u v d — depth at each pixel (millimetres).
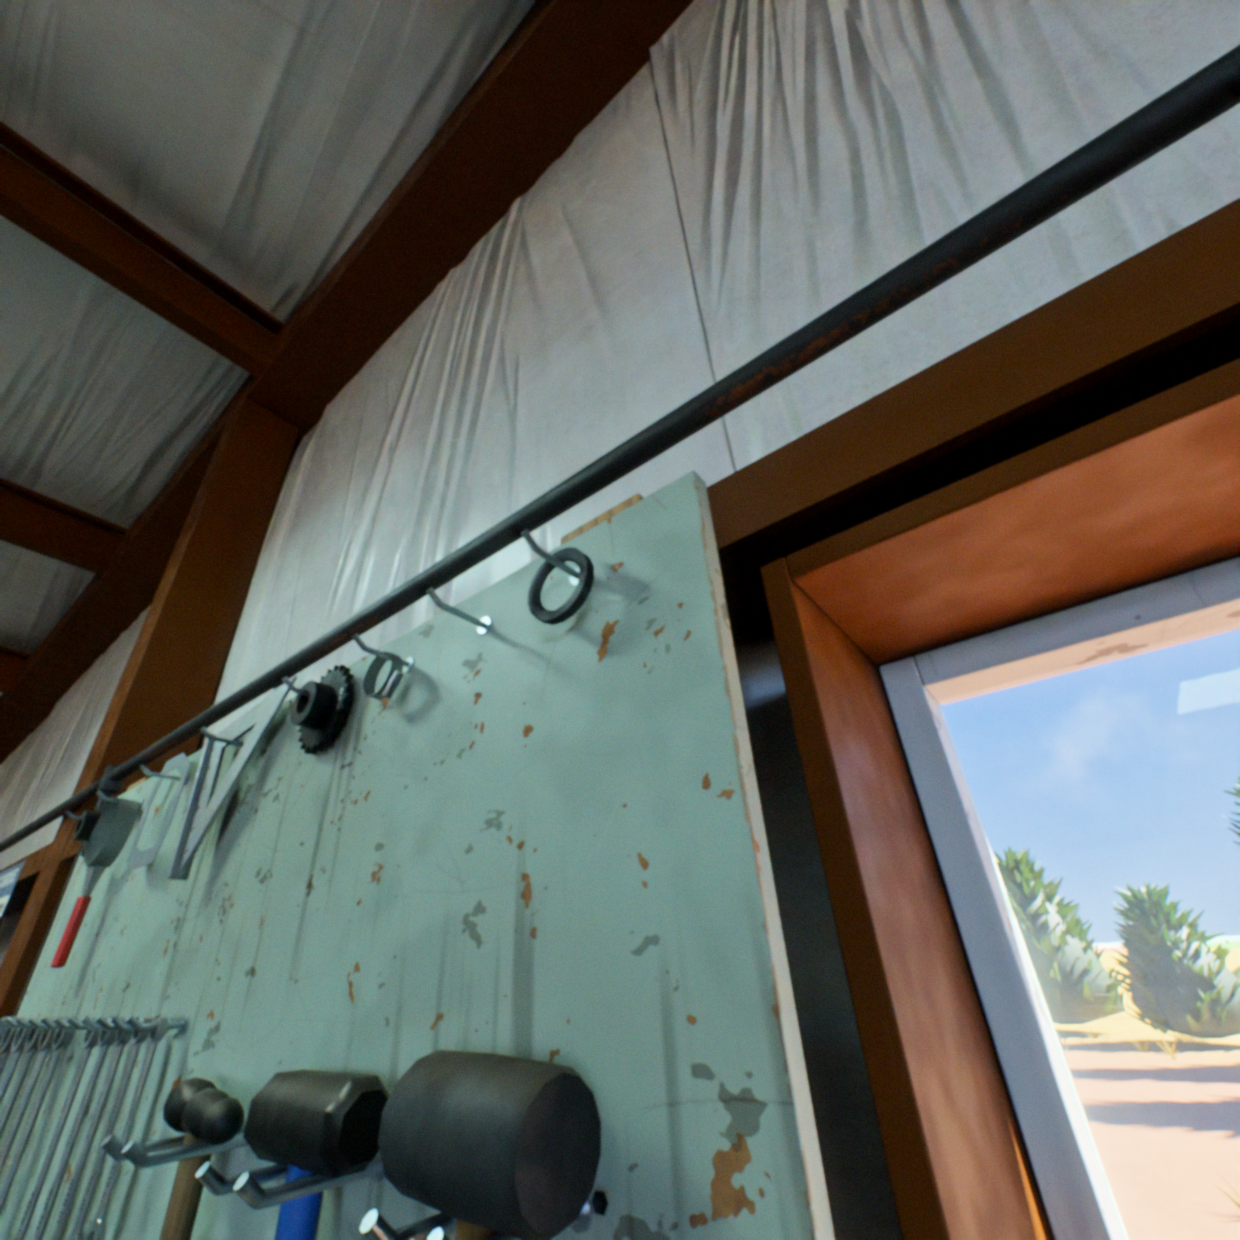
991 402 364
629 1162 275
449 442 1368
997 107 703
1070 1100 375
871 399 421
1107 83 630
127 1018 559
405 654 589
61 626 3189
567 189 1496
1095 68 646
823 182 867
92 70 1591
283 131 1739
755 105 1075
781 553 572
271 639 1627
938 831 456
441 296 1835
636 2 1461
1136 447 317
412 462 1452
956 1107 303
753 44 1157
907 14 883
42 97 1645
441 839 447
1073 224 599
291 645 1516
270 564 1891
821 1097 454
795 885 525
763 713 620
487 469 1197
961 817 450
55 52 1559
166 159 1767
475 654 511
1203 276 316
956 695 522
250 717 728
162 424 2440
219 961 593
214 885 666
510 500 1092
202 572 1830
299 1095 361
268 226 1934
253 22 1543
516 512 612
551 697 429
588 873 351
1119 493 348
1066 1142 356
